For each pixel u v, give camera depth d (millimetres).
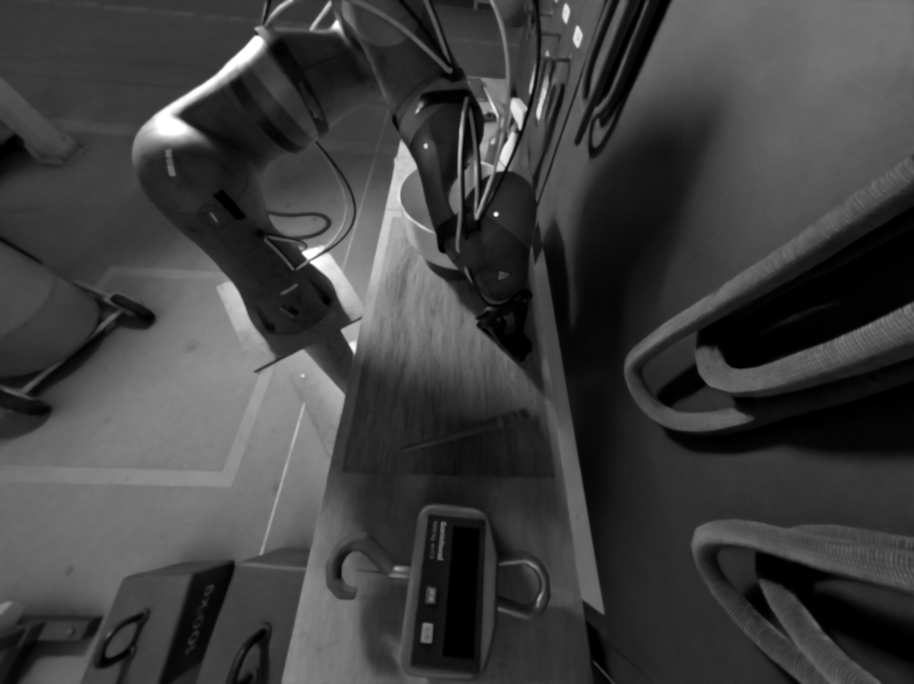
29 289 1215
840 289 195
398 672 424
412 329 705
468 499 537
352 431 581
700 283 304
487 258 461
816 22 215
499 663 435
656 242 372
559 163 730
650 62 400
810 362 172
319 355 1005
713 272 289
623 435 420
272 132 470
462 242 443
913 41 169
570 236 641
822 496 199
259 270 614
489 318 595
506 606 422
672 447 330
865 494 179
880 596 171
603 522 460
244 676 766
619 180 462
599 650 464
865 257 184
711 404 285
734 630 253
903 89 172
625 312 429
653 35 397
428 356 672
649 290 380
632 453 399
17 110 1965
